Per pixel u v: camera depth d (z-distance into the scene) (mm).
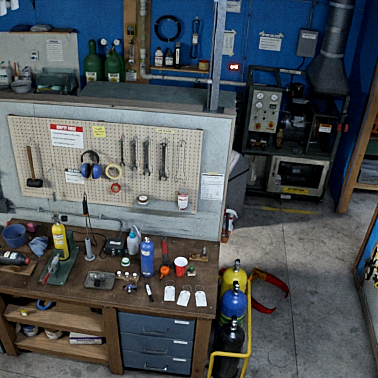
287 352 3201
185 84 4985
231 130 2438
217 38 2172
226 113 2405
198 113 2397
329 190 5114
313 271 3957
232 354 2665
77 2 4516
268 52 4661
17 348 3000
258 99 4193
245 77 4861
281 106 4605
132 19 4569
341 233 4444
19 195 2877
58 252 2608
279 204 4820
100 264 2682
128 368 3007
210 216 2815
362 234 4445
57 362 3004
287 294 3650
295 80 4817
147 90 2652
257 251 4155
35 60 4932
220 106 2502
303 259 4089
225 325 2771
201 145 2486
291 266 4002
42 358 3019
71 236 2686
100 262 2697
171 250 2830
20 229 2824
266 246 4221
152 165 2605
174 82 4983
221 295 3122
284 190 4782
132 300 2457
